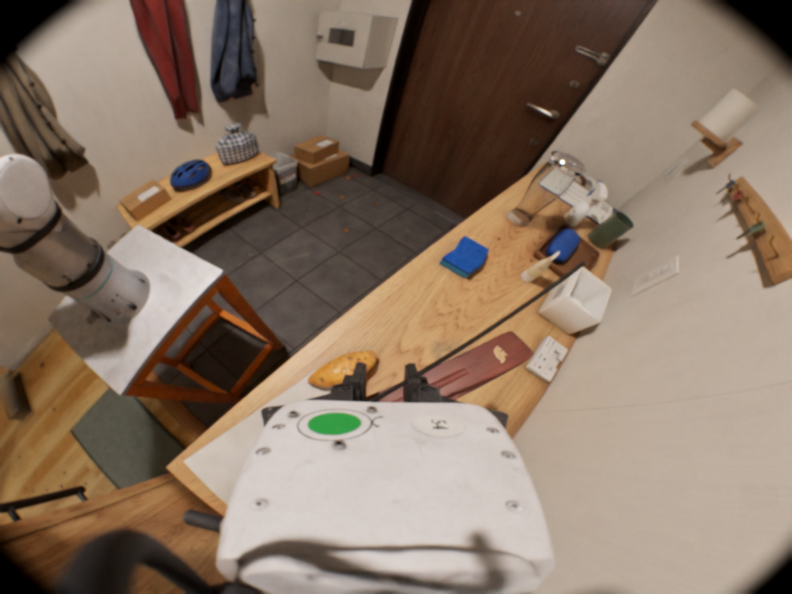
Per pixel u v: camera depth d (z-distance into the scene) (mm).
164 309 480
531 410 481
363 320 504
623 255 664
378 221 1703
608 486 204
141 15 288
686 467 146
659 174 784
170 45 462
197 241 1424
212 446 358
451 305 550
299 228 1580
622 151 826
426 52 947
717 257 289
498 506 59
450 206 1831
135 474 822
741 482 89
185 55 558
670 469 159
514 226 692
